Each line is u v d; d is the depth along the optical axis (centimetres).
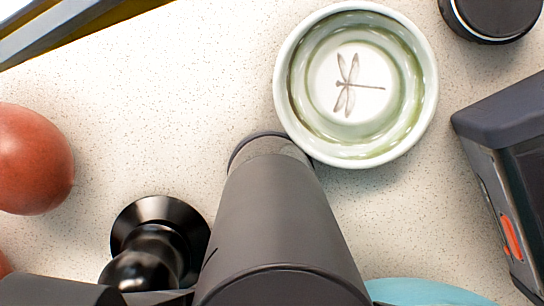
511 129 26.9
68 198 34.4
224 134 33.8
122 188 34.3
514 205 28.7
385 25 31.3
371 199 34.8
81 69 32.9
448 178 34.7
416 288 25.5
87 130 33.6
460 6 30.0
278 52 33.0
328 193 34.7
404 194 34.8
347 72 32.5
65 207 34.5
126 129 33.7
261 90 33.4
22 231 34.7
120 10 97.6
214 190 34.5
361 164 32.0
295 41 30.7
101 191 34.3
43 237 34.8
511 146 27.2
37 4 41.1
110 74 33.0
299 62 32.0
